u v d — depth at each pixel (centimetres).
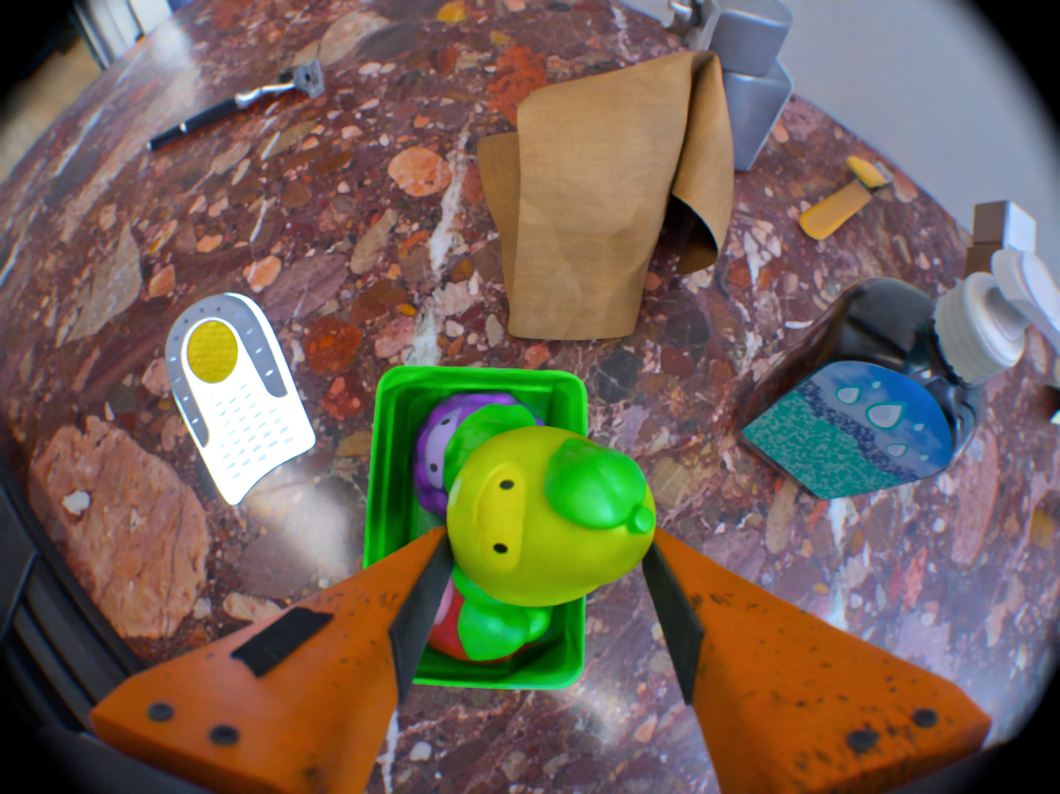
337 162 28.8
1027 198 24.0
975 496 24.4
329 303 25.9
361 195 28.0
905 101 27.0
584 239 21.9
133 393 23.9
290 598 21.5
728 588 10.8
